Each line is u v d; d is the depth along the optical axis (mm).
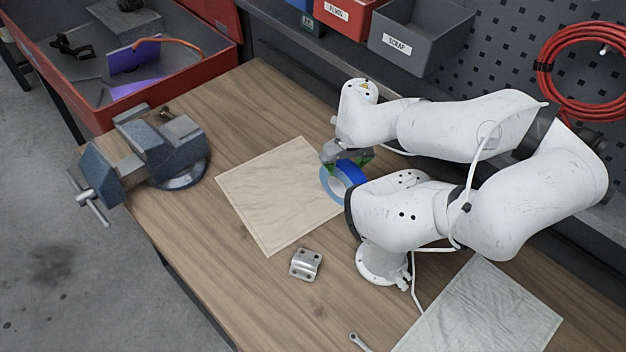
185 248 1009
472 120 531
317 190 1134
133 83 1666
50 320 1773
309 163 1196
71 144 2425
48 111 2596
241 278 964
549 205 471
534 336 899
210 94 1377
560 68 762
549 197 471
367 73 1016
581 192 487
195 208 1085
